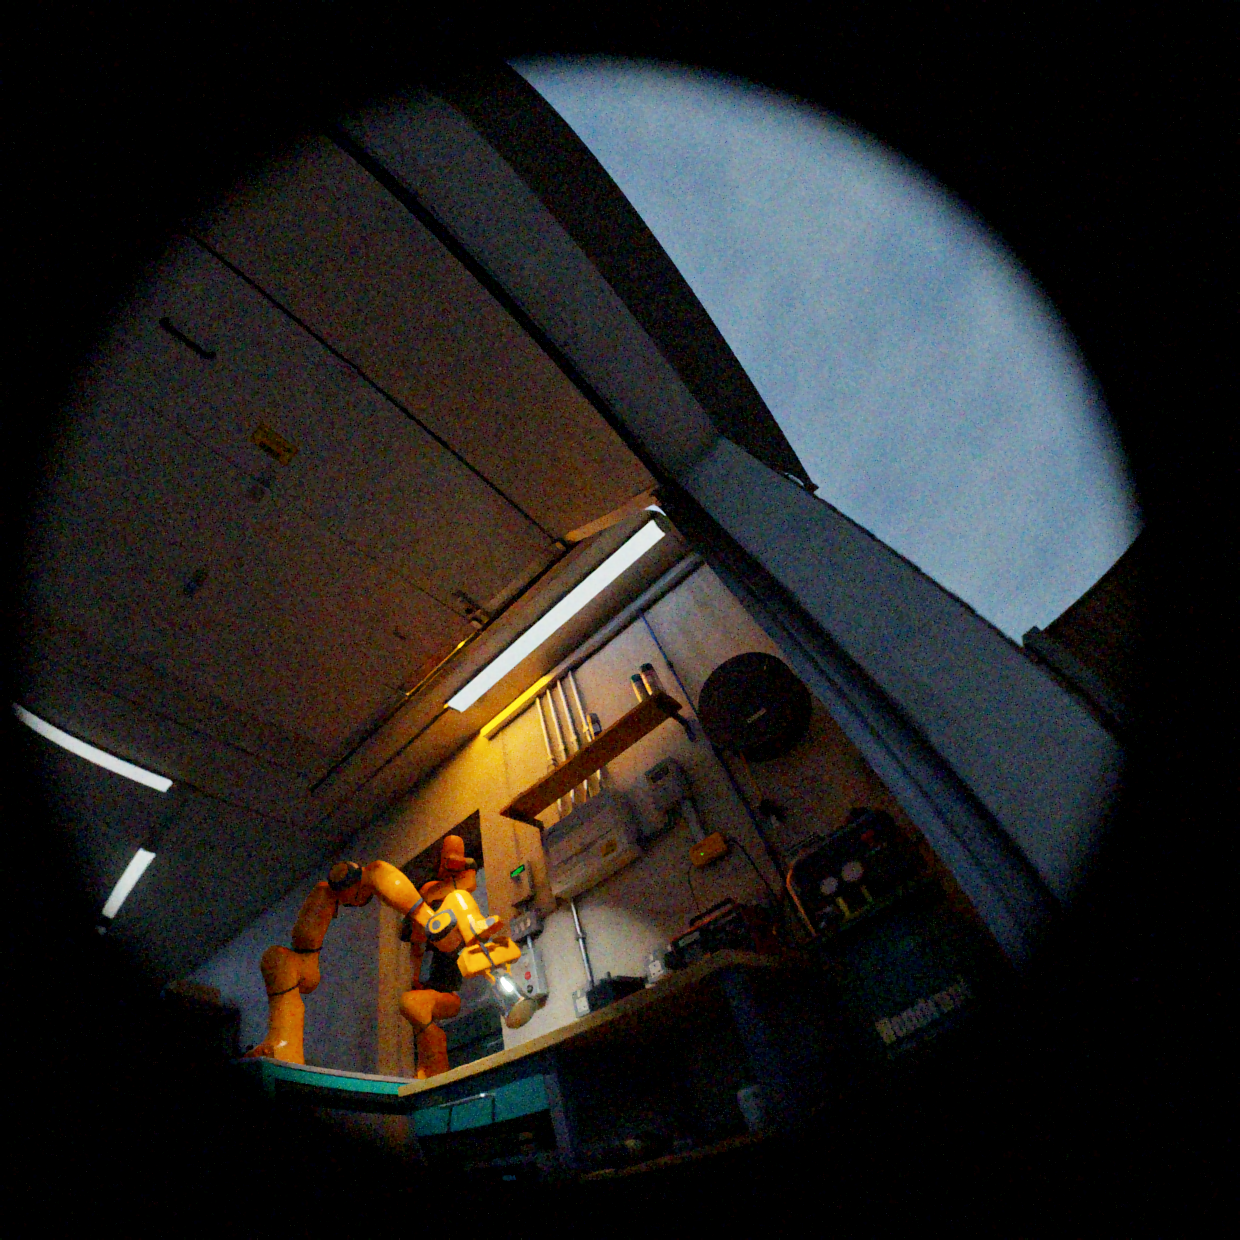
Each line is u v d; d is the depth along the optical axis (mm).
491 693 2773
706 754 1827
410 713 2728
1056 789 649
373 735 2470
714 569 1514
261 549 1827
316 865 3418
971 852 745
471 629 2265
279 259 1255
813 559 1192
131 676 2188
